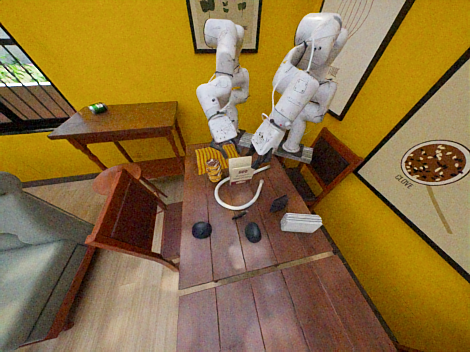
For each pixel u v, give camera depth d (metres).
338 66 0.954
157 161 1.655
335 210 1.196
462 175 0.538
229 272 0.544
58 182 1.774
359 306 0.484
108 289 1.094
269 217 0.701
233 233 0.645
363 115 0.866
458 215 0.562
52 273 0.863
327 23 0.425
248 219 0.692
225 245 0.609
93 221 1.461
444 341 0.670
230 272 0.544
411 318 0.785
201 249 0.597
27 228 0.815
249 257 0.580
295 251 0.598
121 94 1.243
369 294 1.009
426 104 0.599
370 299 1.002
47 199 1.631
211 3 0.957
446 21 0.532
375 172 0.832
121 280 1.133
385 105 0.752
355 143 0.941
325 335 0.437
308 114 0.777
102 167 1.220
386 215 0.827
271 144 0.438
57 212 0.936
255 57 1.247
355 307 0.482
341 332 0.442
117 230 0.604
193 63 1.188
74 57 1.022
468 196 0.532
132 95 1.265
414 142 0.652
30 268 0.830
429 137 0.605
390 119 0.741
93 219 1.476
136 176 1.034
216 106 0.544
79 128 0.977
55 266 0.883
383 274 0.894
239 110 1.576
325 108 0.708
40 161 1.535
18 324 0.701
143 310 1.018
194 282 0.521
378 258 0.909
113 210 0.617
